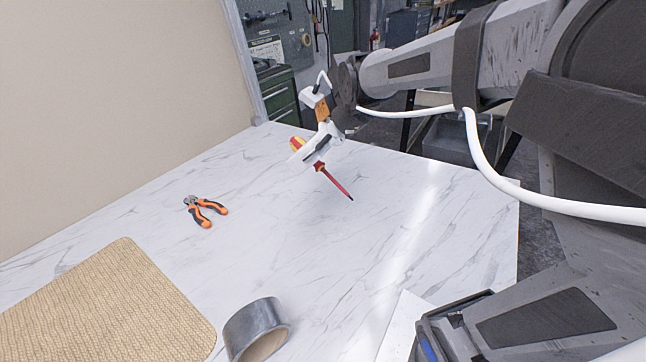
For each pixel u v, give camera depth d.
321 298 0.415
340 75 0.311
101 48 0.581
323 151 0.381
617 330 0.092
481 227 0.500
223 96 0.890
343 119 0.370
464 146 1.325
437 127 1.440
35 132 0.535
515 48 0.102
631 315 0.087
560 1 0.086
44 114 0.538
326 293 0.421
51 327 0.418
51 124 0.551
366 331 0.368
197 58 0.772
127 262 0.514
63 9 0.516
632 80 0.061
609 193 0.071
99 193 0.665
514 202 0.546
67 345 0.392
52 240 0.596
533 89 0.082
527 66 0.099
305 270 0.461
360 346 0.353
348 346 0.354
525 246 1.293
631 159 0.062
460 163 1.158
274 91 1.225
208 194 0.683
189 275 0.477
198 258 0.508
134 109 0.673
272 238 0.531
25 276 0.516
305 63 2.199
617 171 0.065
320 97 0.402
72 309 0.441
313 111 2.580
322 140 0.367
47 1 0.496
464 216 0.528
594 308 0.098
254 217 0.590
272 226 0.560
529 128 0.086
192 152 0.855
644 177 0.060
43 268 0.529
